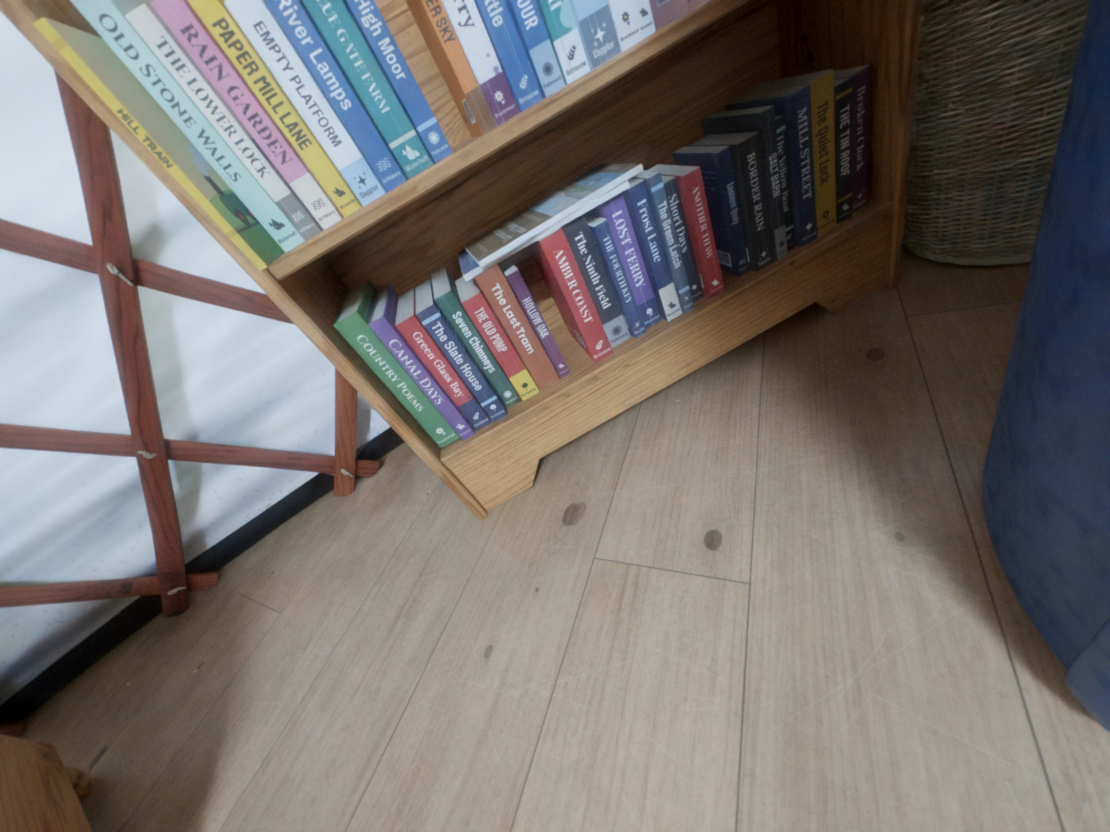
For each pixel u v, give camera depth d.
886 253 0.648
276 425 0.856
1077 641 0.281
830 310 0.680
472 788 0.424
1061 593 0.281
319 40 0.372
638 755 0.385
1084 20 0.426
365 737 0.511
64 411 0.705
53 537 0.773
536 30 0.409
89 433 0.709
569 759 0.406
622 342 0.633
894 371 0.560
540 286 0.723
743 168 0.529
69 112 0.539
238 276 0.725
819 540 0.450
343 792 0.476
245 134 0.394
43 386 0.683
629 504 0.590
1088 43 0.200
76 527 0.785
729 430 0.608
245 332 0.770
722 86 0.637
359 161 0.433
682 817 0.344
